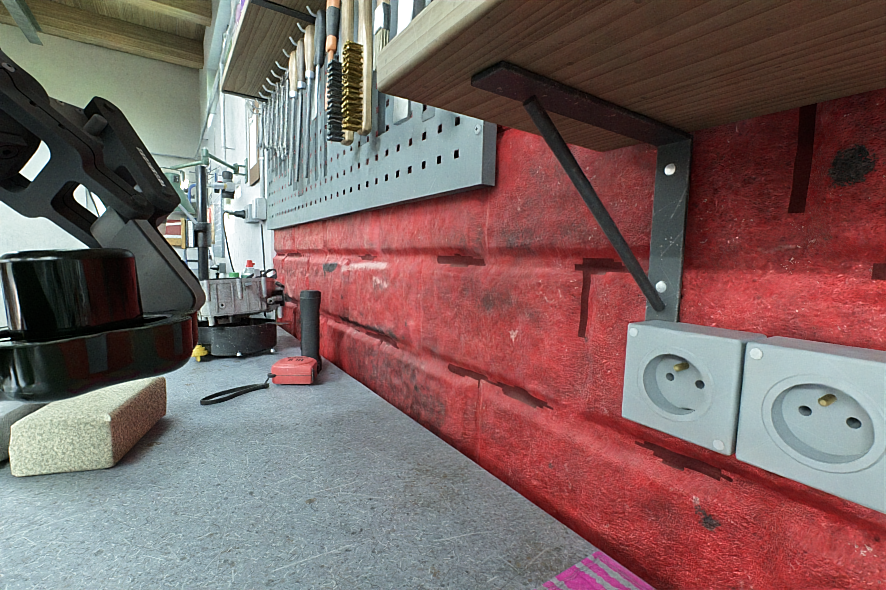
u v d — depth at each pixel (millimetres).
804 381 206
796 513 256
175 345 114
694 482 304
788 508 259
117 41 3463
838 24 151
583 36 164
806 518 251
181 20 3460
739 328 271
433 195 543
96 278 109
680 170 288
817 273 243
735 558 280
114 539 333
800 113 249
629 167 331
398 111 518
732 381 234
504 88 206
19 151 129
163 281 146
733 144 270
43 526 346
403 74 204
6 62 131
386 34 553
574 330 391
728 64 184
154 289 147
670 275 296
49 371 93
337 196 911
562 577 303
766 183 259
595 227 359
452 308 551
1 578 290
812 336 241
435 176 525
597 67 190
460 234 528
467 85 214
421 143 551
